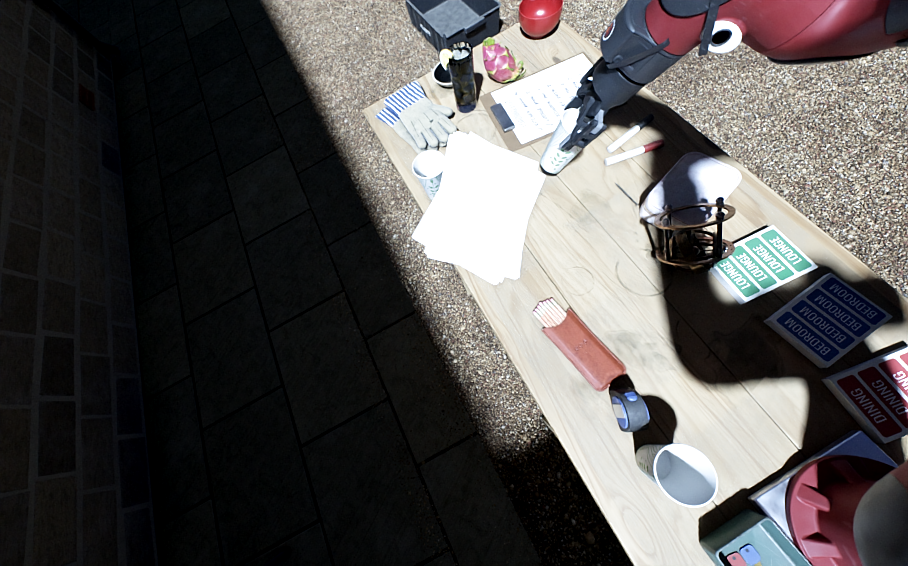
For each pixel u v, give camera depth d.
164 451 1.540
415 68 2.125
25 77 2.004
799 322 0.559
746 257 0.612
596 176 0.749
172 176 2.225
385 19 2.380
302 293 1.695
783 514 0.480
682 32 0.381
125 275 1.935
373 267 1.665
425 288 1.573
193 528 1.391
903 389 0.502
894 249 1.250
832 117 1.472
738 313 0.596
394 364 1.469
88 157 2.134
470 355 1.424
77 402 1.399
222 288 1.808
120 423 1.508
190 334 1.743
